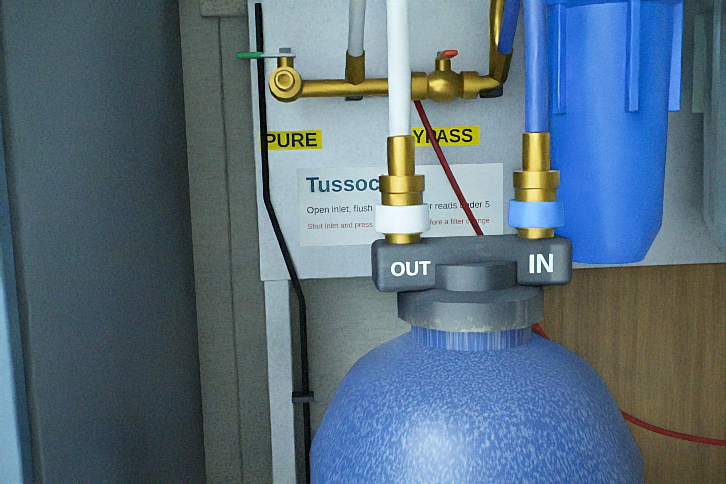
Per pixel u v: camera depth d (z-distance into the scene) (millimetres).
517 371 402
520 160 726
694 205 745
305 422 736
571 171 622
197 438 807
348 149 713
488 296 410
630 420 735
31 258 348
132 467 522
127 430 512
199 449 818
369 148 714
